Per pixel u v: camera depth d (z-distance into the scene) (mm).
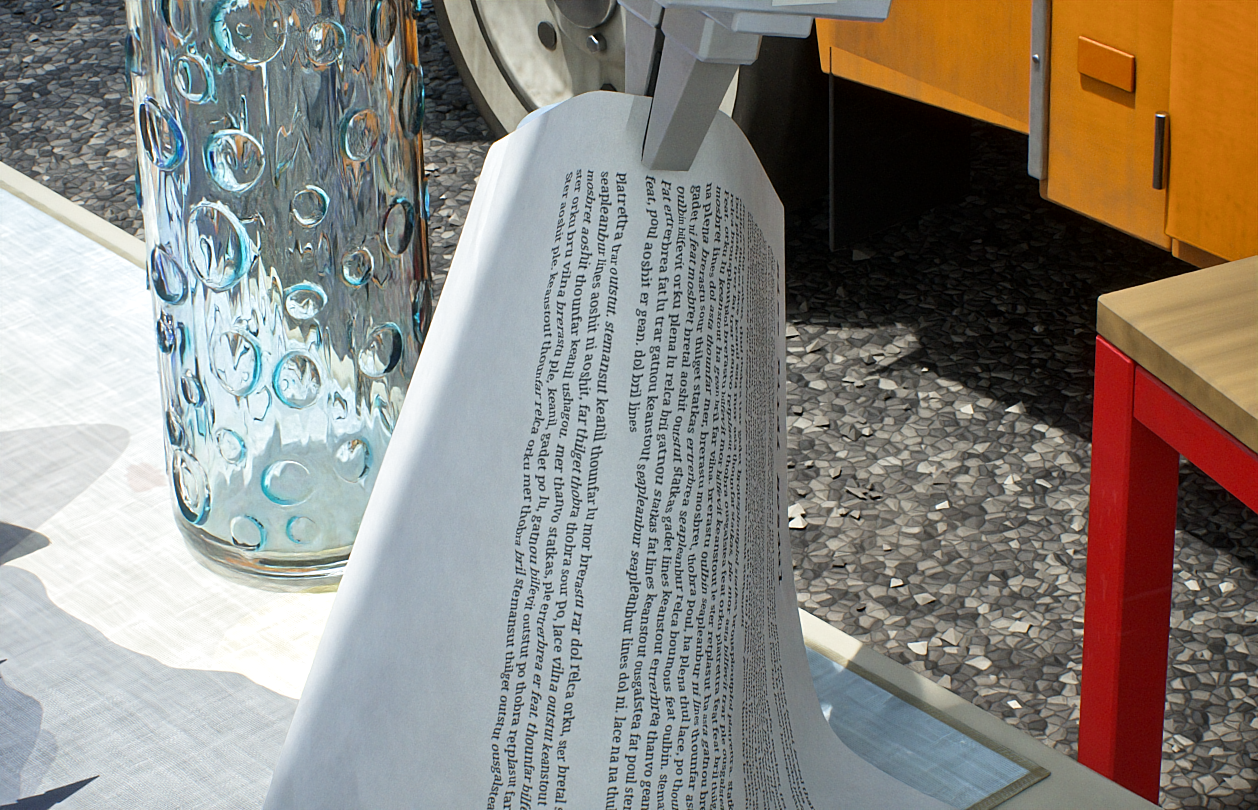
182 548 1101
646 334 850
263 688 1029
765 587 940
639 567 851
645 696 852
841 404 3082
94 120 3657
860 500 2936
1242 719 2629
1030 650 2720
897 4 2890
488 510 864
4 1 3968
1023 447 3000
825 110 3109
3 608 1071
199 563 1093
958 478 2959
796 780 947
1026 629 2743
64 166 3558
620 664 850
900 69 2913
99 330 1233
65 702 1025
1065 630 2743
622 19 3206
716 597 868
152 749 1002
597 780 851
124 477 1141
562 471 851
